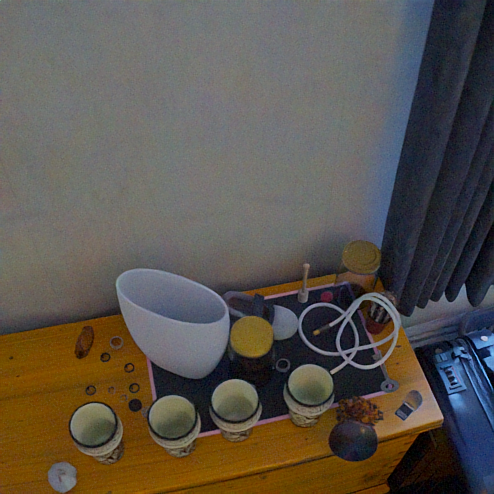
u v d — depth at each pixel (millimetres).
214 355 910
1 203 875
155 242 1038
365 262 1013
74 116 792
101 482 871
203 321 989
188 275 1135
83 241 989
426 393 987
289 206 1053
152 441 924
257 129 897
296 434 937
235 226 1059
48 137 806
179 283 925
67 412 954
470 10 655
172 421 911
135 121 827
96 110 794
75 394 979
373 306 1037
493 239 1092
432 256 1051
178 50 755
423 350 1097
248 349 892
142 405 969
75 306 1122
